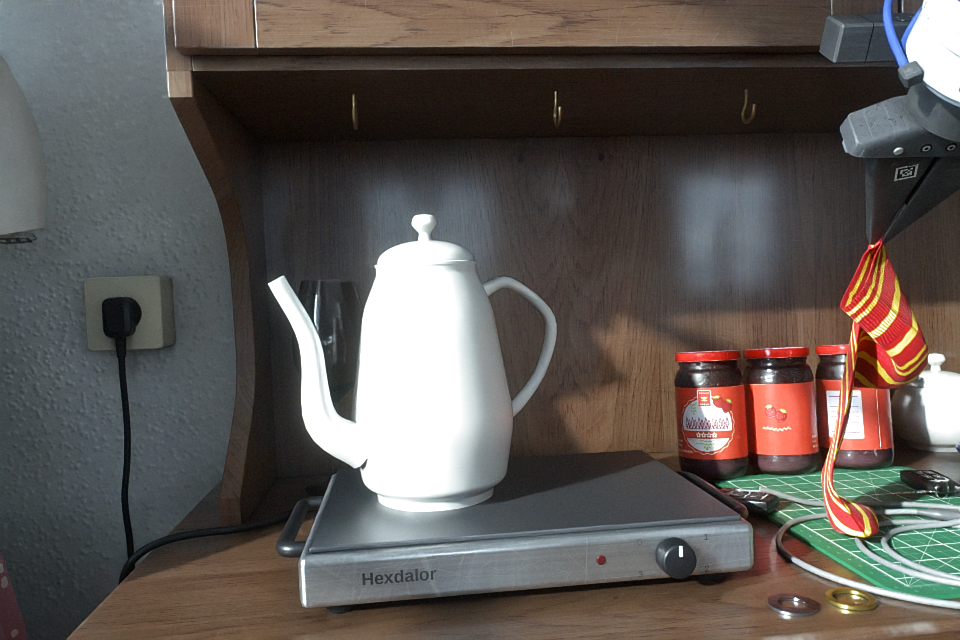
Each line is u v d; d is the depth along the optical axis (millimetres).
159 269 849
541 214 867
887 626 433
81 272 840
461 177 854
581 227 873
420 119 752
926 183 503
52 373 841
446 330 528
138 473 856
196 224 851
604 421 886
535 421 876
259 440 753
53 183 832
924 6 414
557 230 870
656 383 891
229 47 547
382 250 848
